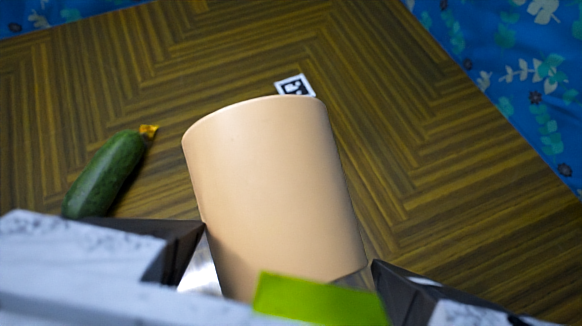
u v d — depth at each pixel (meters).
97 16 0.634
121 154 0.445
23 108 0.532
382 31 0.609
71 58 0.583
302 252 0.143
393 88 0.546
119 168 0.442
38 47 0.596
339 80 0.555
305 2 0.649
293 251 0.143
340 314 0.072
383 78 0.556
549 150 0.468
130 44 0.598
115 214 0.447
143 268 0.088
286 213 0.146
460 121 0.514
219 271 0.159
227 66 0.572
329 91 0.544
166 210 0.449
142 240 0.099
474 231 0.433
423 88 0.545
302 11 0.636
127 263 0.088
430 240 0.427
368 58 0.578
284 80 0.555
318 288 0.078
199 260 0.418
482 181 0.466
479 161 0.481
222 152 0.154
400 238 0.429
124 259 0.089
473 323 0.098
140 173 0.476
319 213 0.150
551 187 0.461
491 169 0.475
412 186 0.463
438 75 0.558
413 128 0.509
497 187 0.461
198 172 0.163
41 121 0.520
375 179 0.469
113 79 0.560
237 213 0.149
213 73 0.564
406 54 0.581
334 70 0.565
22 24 0.600
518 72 0.471
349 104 0.531
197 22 0.624
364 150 0.491
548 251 0.420
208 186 0.158
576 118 0.419
